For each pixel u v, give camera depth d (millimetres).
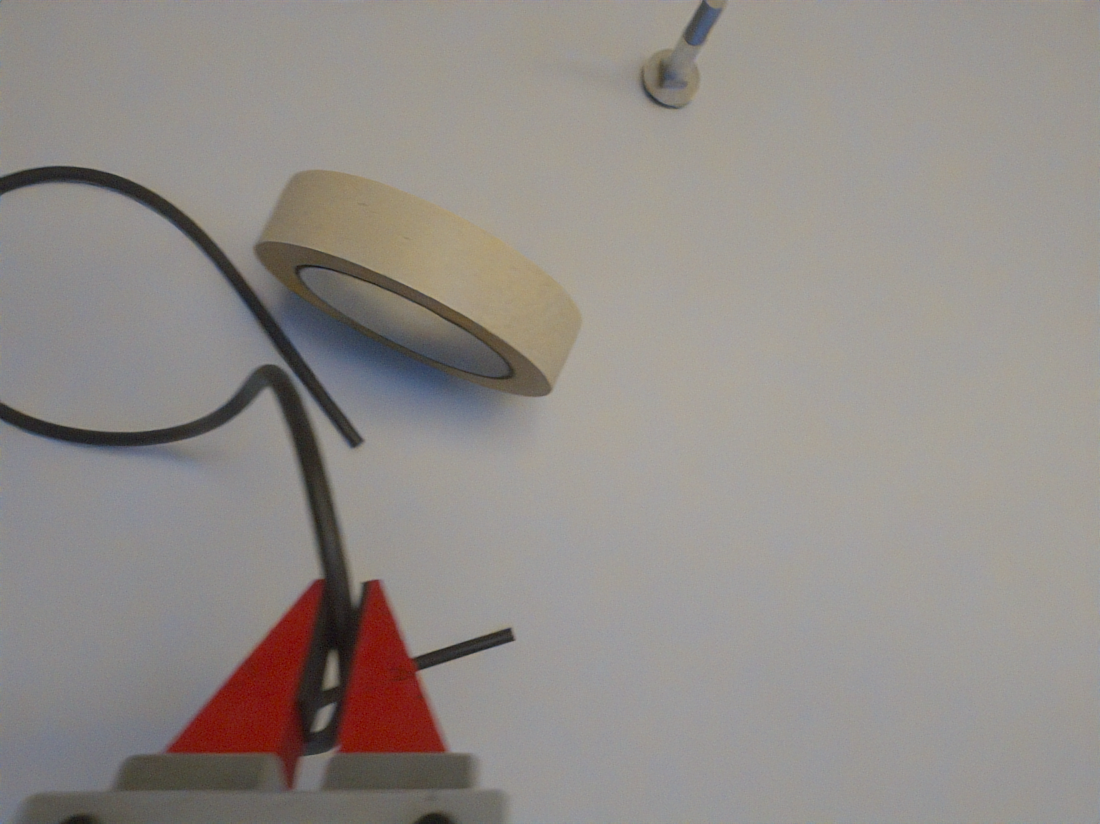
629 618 379
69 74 370
